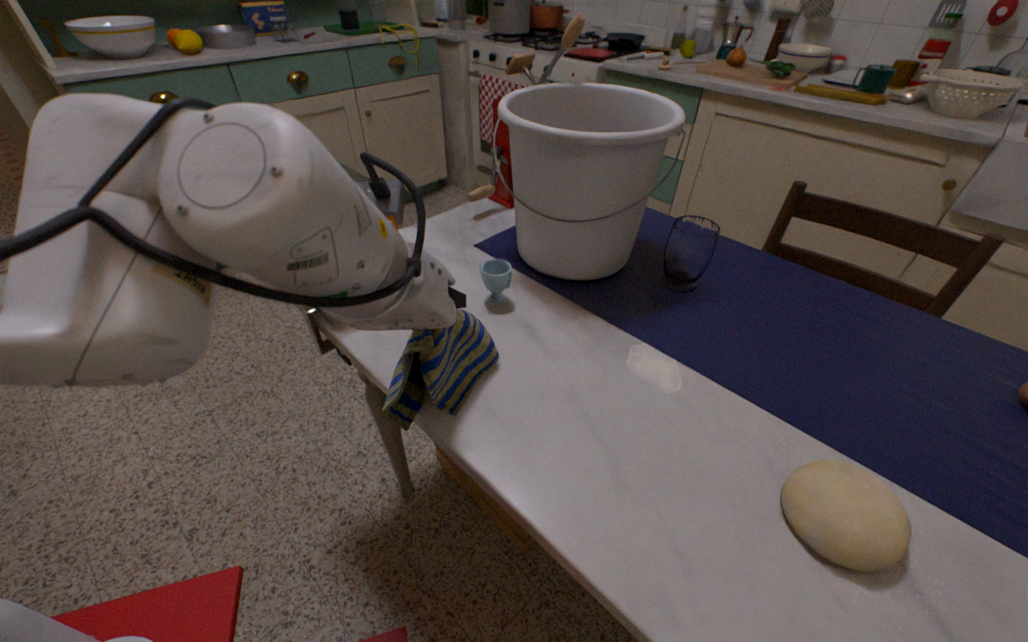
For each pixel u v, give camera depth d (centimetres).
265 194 18.2
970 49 156.4
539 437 56.6
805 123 154.3
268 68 189.7
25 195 19.0
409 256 32.2
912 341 71.4
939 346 70.7
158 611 47.6
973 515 49.6
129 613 47.4
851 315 76.2
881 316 76.2
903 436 57.5
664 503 50.2
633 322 73.8
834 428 58.3
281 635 106.6
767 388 63.3
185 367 22.2
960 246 83.5
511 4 219.8
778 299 79.3
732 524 48.5
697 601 42.8
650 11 223.3
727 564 45.4
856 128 145.3
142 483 135.2
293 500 132.0
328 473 138.8
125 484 134.9
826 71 180.0
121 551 120.3
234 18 207.9
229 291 208.4
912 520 49.2
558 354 68.0
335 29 216.3
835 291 81.4
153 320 19.7
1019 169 123.0
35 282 18.0
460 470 128.6
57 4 168.9
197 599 48.5
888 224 90.2
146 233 19.8
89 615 47.2
